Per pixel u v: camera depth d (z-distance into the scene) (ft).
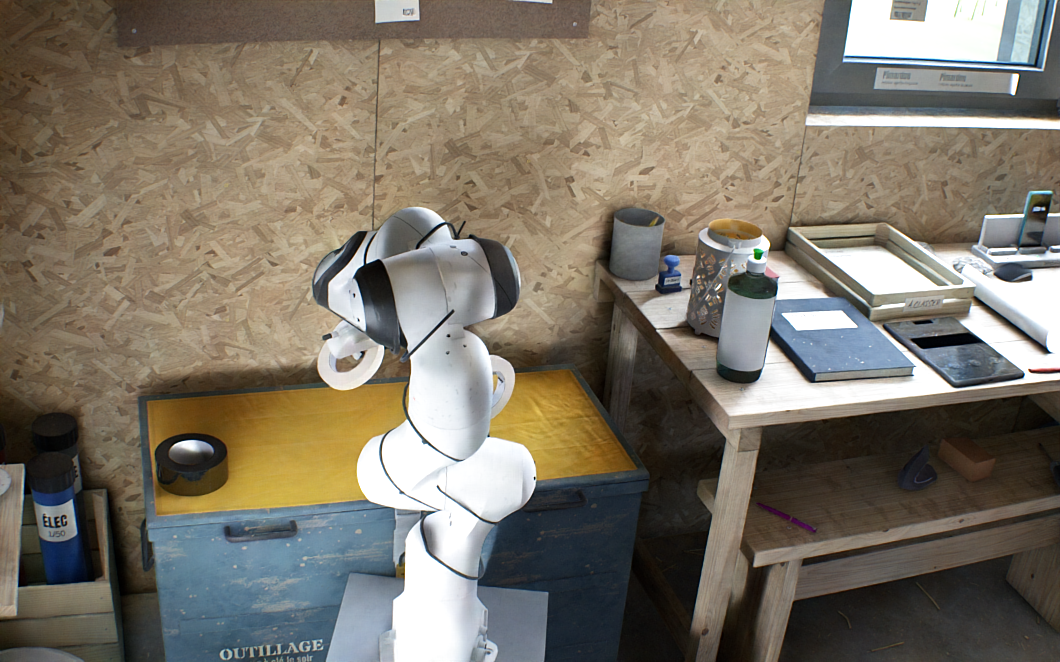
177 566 6.609
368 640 6.418
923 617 9.152
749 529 7.585
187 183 7.485
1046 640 8.936
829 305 8.020
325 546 6.835
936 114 9.240
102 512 8.159
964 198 9.317
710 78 8.223
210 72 7.221
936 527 7.830
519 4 7.552
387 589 6.817
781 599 7.682
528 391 8.018
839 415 7.020
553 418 7.738
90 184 7.295
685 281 8.351
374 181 7.870
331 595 7.001
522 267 8.447
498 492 5.790
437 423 5.309
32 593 7.166
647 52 8.005
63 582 7.384
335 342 6.941
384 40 7.458
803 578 8.152
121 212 7.435
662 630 8.870
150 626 8.407
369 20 7.321
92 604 7.328
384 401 7.759
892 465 8.369
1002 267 8.931
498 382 7.669
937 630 9.015
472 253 5.205
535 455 7.338
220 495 6.702
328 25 7.260
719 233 7.686
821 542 7.519
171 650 6.850
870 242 9.144
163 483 6.672
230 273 7.836
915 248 8.780
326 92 7.497
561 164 8.188
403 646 6.048
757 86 8.353
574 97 7.999
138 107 7.179
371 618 6.582
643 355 9.066
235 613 6.863
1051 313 8.383
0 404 7.737
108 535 7.763
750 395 6.999
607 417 7.805
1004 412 10.511
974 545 8.626
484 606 6.320
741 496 7.158
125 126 7.205
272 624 6.961
